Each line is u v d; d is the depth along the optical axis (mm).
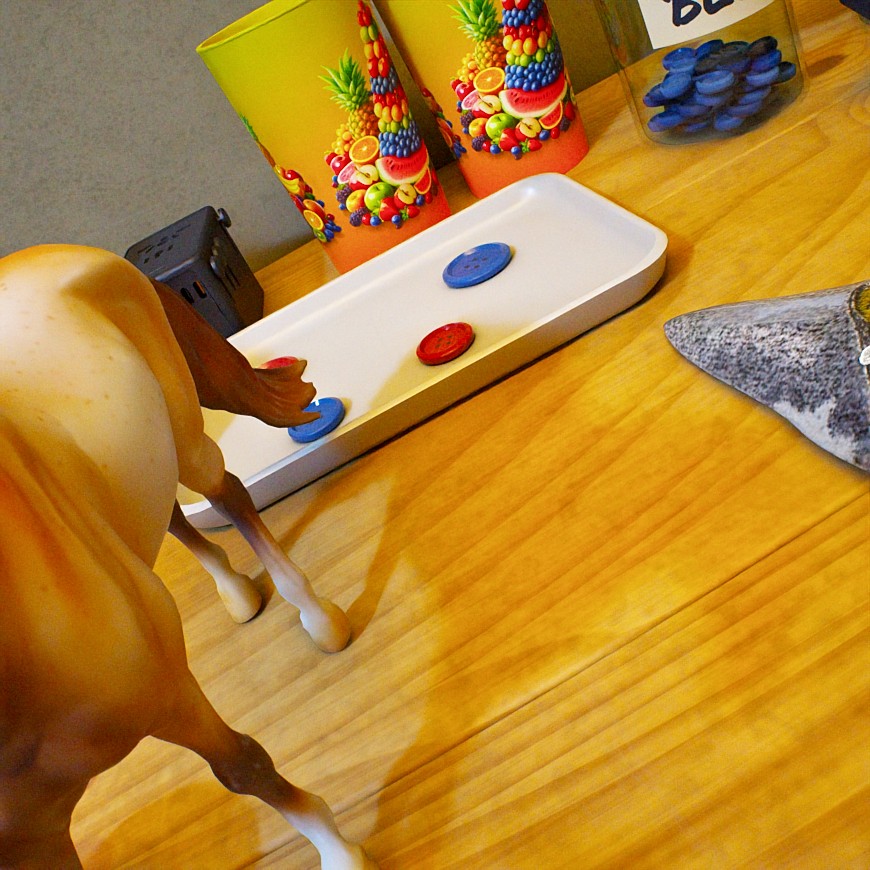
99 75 447
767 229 309
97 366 148
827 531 197
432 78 403
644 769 171
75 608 107
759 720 168
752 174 347
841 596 182
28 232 470
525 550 234
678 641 191
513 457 268
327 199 402
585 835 165
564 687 194
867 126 339
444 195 437
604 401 271
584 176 416
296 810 166
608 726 182
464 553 243
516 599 222
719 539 209
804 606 184
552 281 337
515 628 214
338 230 413
